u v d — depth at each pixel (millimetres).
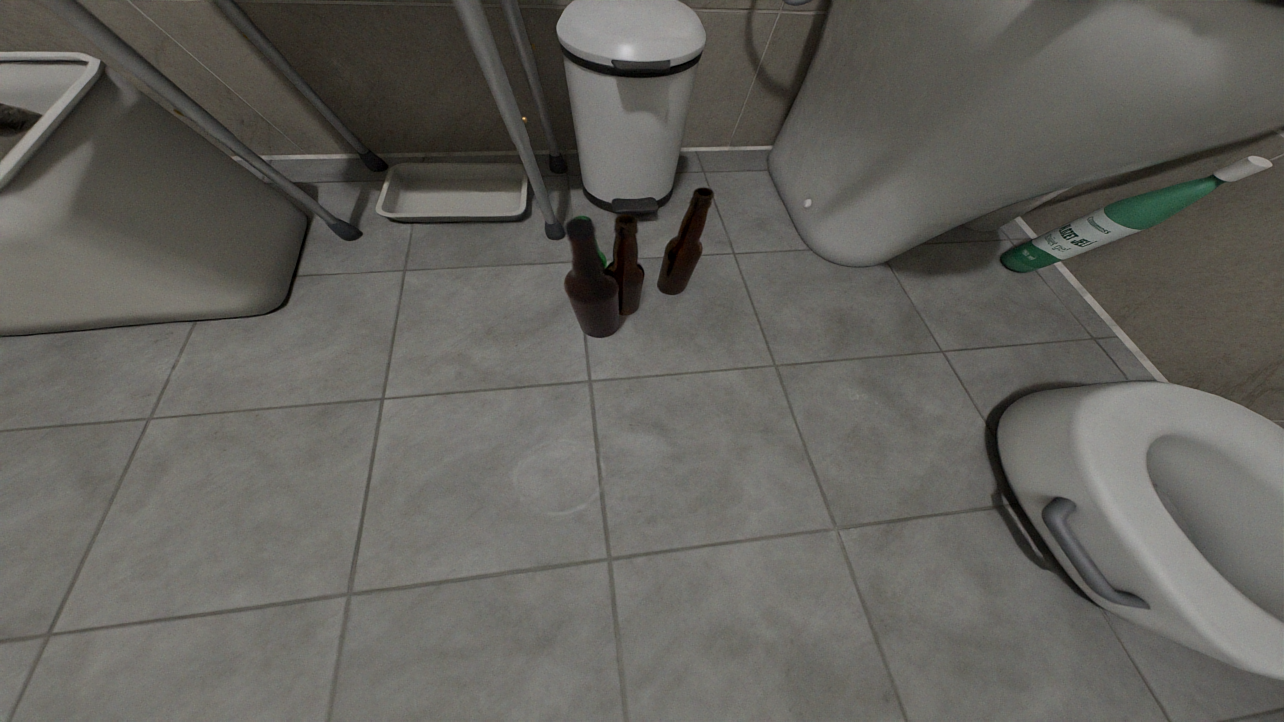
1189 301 492
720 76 572
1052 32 233
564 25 369
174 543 370
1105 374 528
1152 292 524
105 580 353
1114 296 563
